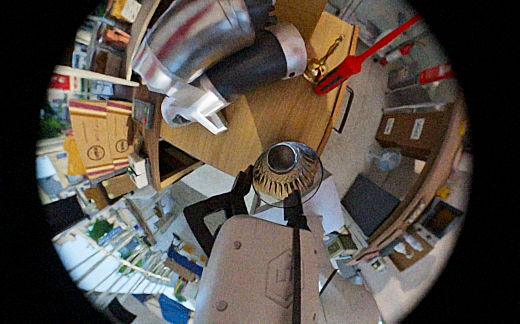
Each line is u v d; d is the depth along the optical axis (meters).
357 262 0.387
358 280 0.637
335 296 0.072
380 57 0.370
